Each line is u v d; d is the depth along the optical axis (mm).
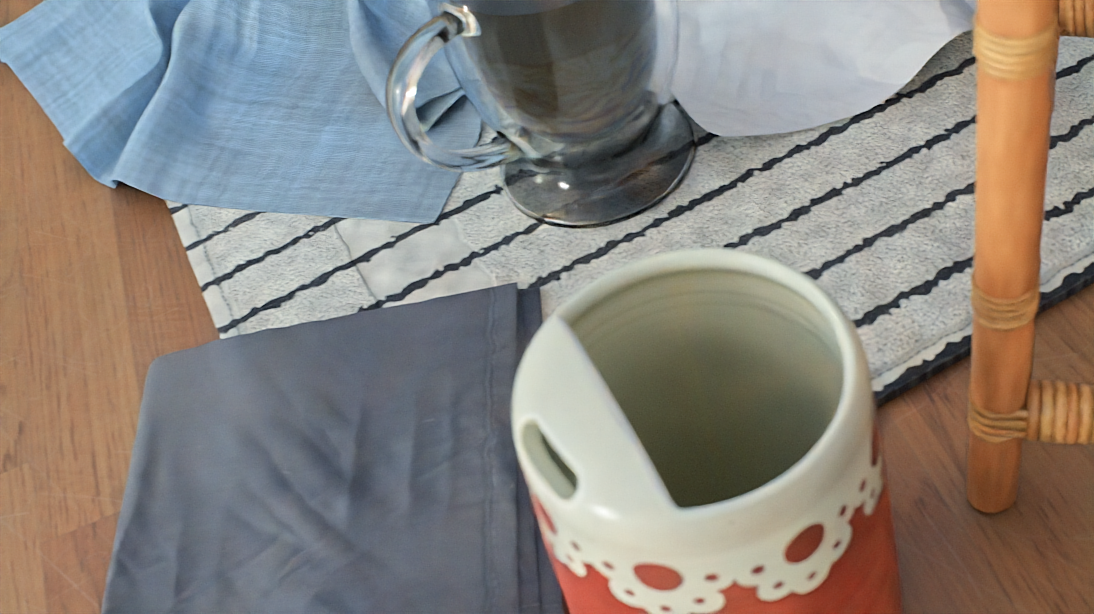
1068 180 441
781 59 507
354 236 504
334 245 504
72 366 501
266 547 416
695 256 300
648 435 348
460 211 500
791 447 351
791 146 482
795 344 310
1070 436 331
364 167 527
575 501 265
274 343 470
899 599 329
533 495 285
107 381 491
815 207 460
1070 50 482
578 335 306
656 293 310
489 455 417
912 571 367
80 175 580
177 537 429
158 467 449
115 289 524
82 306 522
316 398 449
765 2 521
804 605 280
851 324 279
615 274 301
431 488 414
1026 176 270
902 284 429
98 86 617
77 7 659
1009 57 247
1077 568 355
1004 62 248
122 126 575
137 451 456
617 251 468
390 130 538
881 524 293
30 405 492
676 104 511
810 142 481
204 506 435
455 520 404
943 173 456
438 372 445
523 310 457
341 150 538
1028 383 337
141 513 438
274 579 407
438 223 498
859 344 275
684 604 273
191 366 475
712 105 497
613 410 270
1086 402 328
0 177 595
